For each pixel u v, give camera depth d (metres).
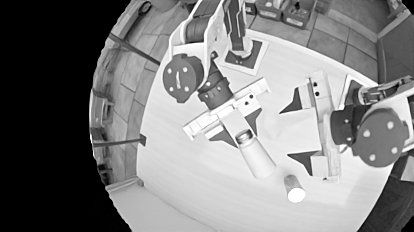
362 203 0.719
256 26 1.676
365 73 1.656
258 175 0.340
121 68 1.673
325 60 0.750
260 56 0.739
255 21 1.679
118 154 1.623
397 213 0.687
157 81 0.746
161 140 0.735
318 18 1.681
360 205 0.719
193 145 0.734
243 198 0.725
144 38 1.686
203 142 0.735
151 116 0.739
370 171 0.726
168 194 0.724
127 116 1.644
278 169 0.730
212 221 0.719
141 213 0.465
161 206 0.659
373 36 1.676
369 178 0.725
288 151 0.733
